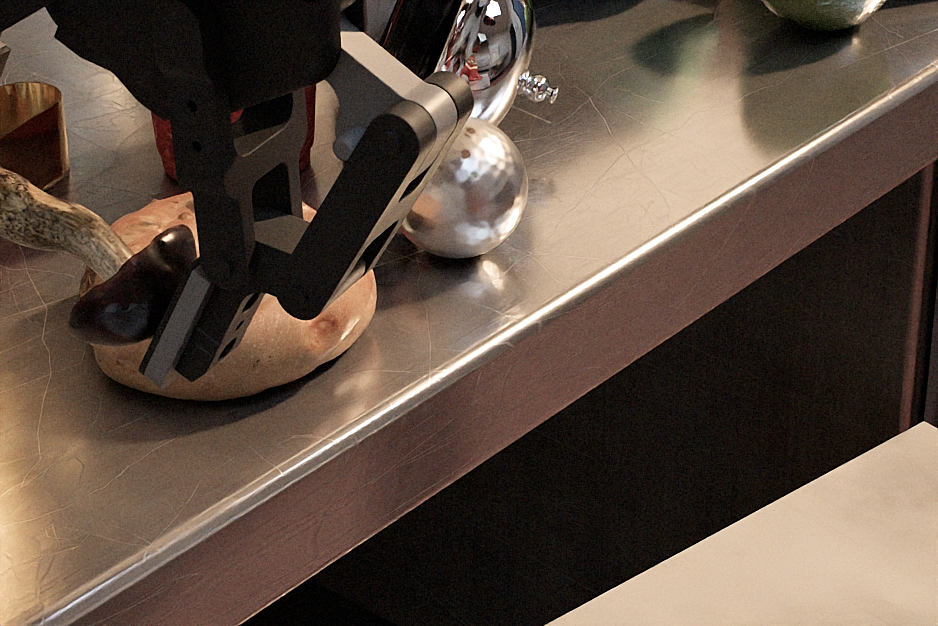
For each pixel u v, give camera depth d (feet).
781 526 2.095
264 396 2.095
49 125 2.444
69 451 2.023
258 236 1.653
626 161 2.495
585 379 2.309
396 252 2.327
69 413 2.076
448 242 2.253
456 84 1.571
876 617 1.977
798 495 2.137
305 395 2.096
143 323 1.718
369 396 2.092
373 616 5.175
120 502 1.954
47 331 2.203
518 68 2.433
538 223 2.375
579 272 2.284
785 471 4.025
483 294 2.250
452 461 2.174
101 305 1.703
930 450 2.198
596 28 2.810
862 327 3.785
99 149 2.544
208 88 1.564
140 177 2.483
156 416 2.069
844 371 3.848
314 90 2.454
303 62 1.542
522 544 4.575
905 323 3.723
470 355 2.156
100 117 2.615
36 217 1.762
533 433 4.425
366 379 2.117
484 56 2.400
